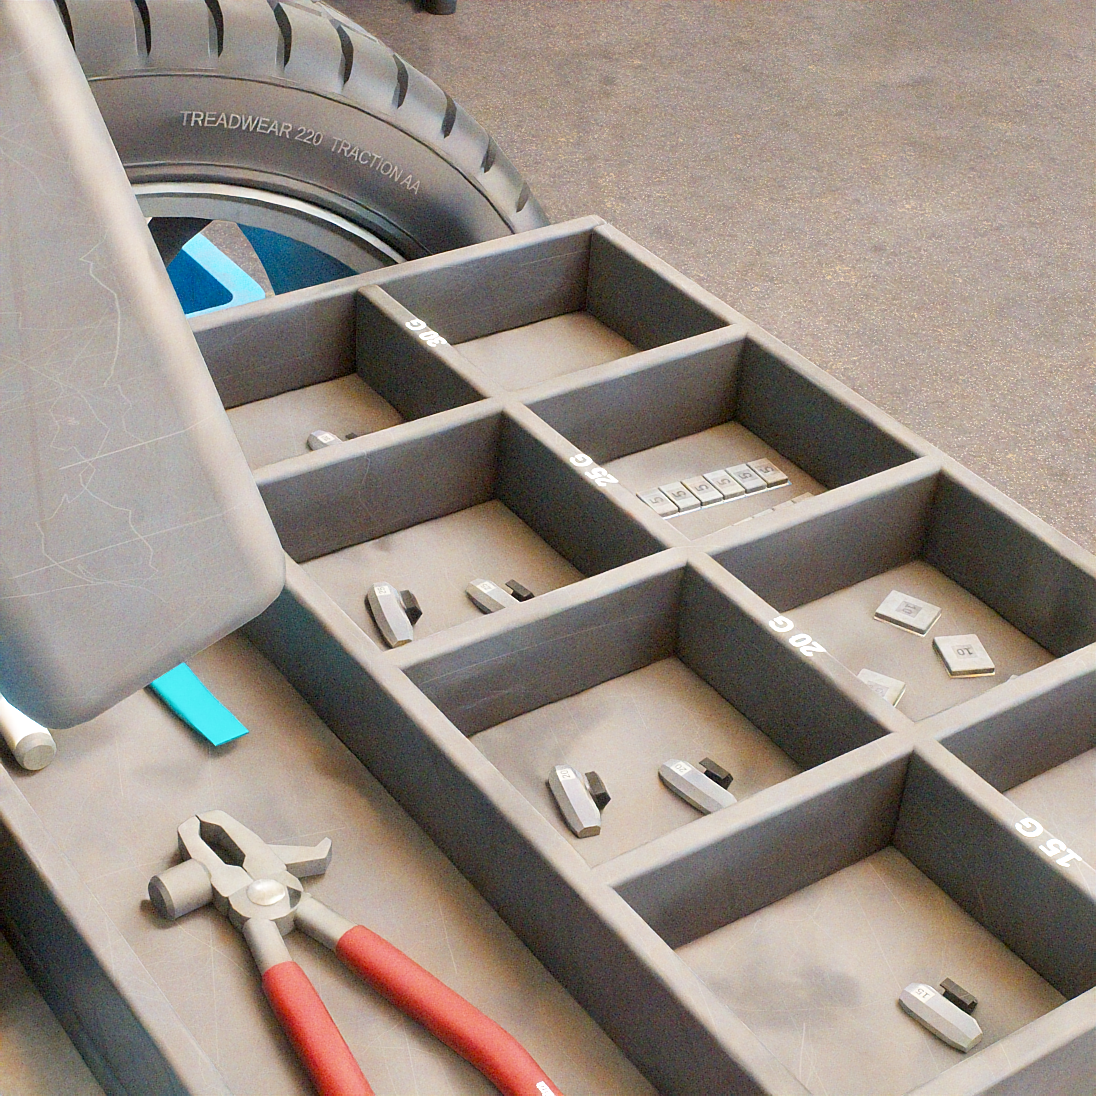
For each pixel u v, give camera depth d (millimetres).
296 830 769
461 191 1080
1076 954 711
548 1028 699
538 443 906
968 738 771
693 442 1004
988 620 902
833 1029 707
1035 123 3490
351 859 758
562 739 820
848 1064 695
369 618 875
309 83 994
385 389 1010
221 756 799
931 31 3801
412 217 1068
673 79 3544
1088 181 3316
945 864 756
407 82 1038
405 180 1052
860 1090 686
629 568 831
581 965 696
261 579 431
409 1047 689
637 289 1056
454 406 958
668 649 862
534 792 794
